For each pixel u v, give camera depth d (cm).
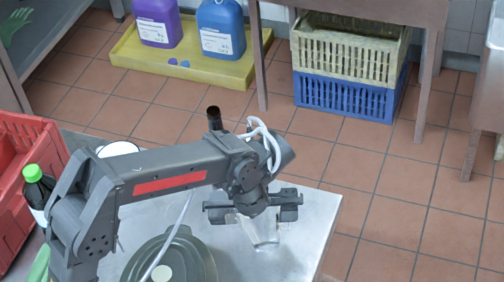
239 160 93.2
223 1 269.6
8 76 243.0
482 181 233.5
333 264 215.1
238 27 272.7
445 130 251.8
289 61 286.3
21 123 129.7
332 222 122.4
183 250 112.4
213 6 268.4
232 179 94.5
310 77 251.4
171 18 281.4
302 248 119.0
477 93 200.9
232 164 92.5
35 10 280.1
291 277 115.0
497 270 208.3
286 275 115.4
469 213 224.5
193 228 123.8
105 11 323.3
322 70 246.9
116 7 307.5
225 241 121.3
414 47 274.4
